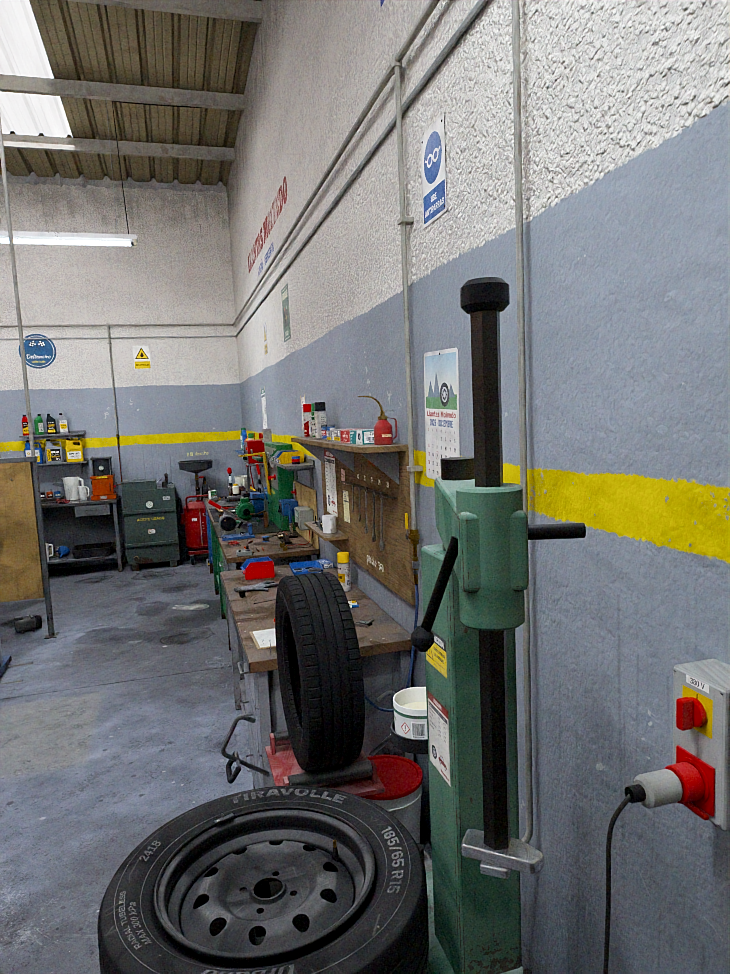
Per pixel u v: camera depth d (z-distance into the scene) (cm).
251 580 379.8
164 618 608.8
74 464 837.4
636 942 146.2
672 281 121.1
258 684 256.3
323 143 358.4
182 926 121.8
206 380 871.4
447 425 224.7
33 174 786.6
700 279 114.8
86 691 449.7
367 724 274.9
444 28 204.4
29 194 794.0
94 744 374.5
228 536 502.6
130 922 114.9
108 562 860.3
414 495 252.4
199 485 882.3
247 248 699.7
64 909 247.6
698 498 119.0
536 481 172.2
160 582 746.3
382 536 287.6
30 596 560.6
